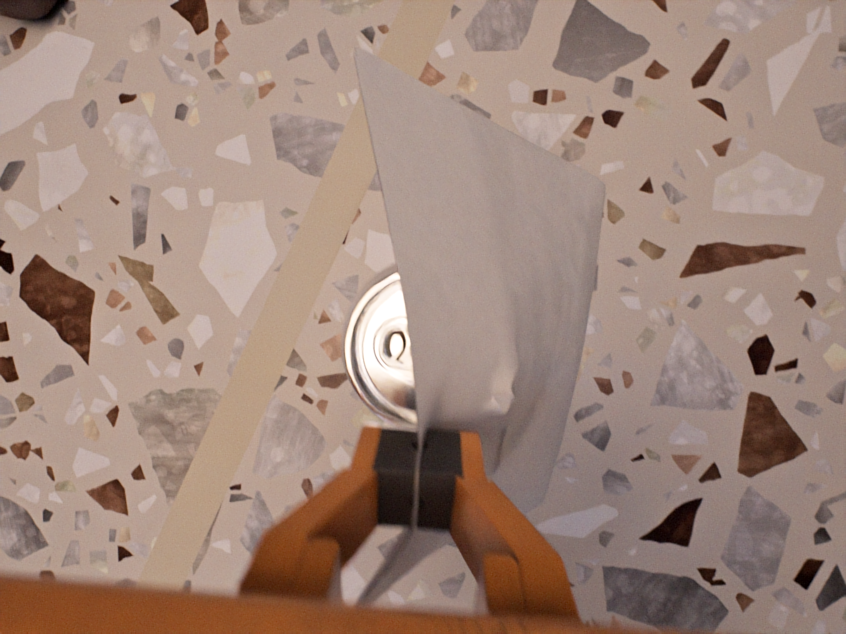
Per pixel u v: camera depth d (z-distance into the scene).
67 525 0.299
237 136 0.279
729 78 0.258
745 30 0.256
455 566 0.282
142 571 0.297
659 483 0.271
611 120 0.264
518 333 0.124
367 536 0.082
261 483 0.289
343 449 0.284
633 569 0.275
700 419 0.268
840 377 0.261
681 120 0.261
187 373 0.289
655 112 0.262
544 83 0.265
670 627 0.275
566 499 0.276
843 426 0.263
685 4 0.258
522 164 0.151
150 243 0.287
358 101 0.273
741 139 0.259
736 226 0.262
